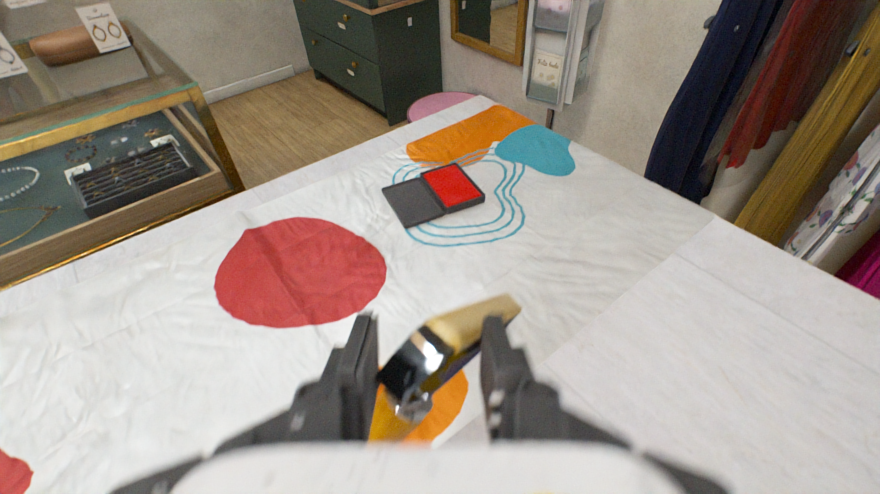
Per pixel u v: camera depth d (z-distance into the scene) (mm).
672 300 575
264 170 2269
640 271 611
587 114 1938
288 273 626
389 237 675
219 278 625
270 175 2236
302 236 682
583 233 668
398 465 85
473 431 463
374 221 702
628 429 459
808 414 465
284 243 672
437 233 677
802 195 1226
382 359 525
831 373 497
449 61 2478
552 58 1479
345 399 124
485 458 87
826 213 995
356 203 735
